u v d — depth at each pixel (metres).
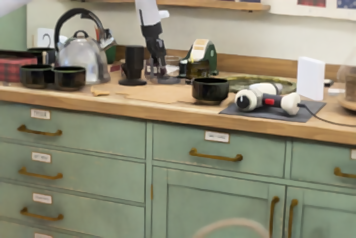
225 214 2.495
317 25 2.969
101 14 3.336
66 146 2.679
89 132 2.631
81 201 2.701
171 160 2.526
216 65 3.093
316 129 2.273
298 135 2.299
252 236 2.472
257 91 2.422
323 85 2.868
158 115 2.473
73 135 2.659
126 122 2.565
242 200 2.461
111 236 2.680
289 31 3.019
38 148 2.730
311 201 2.361
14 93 2.682
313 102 2.581
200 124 2.421
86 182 2.676
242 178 2.447
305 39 3.000
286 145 2.360
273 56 3.066
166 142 2.521
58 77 2.655
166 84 2.845
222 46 3.144
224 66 3.135
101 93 2.624
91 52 2.811
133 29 3.289
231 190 2.462
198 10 3.154
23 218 2.821
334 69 2.956
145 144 2.555
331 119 2.365
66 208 2.733
